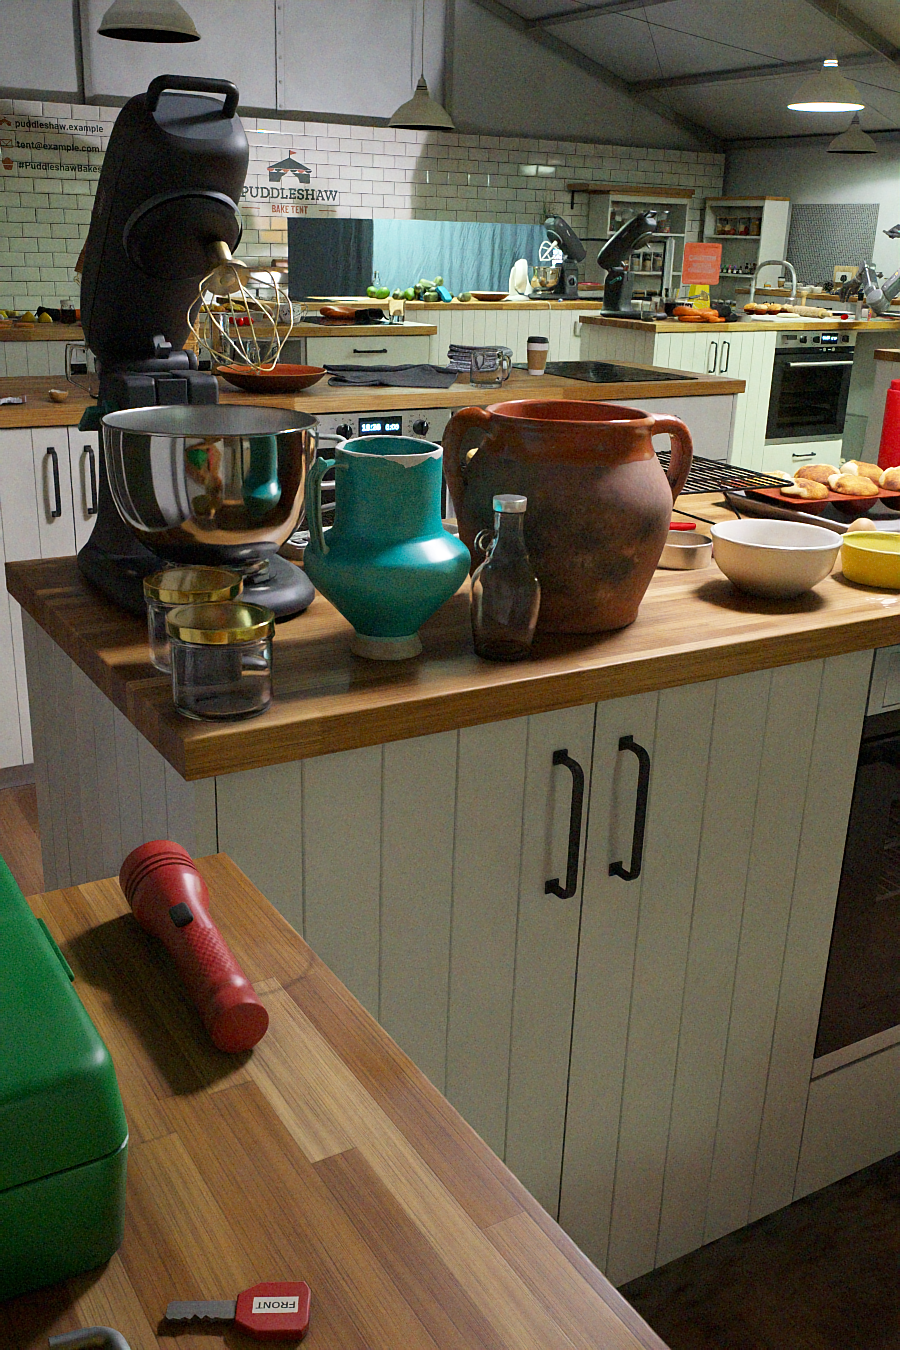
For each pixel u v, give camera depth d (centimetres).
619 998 140.5
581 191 1121.3
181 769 103.4
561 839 128.6
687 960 144.8
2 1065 46.9
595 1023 139.7
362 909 118.1
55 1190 47.1
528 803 124.8
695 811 137.7
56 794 152.1
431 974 125.0
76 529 291.0
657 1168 153.5
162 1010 66.6
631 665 124.3
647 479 128.1
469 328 757.6
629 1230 154.3
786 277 1159.7
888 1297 166.8
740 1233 176.8
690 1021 148.2
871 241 1073.1
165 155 122.1
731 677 134.2
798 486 185.0
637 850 129.6
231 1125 58.2
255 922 75.3
